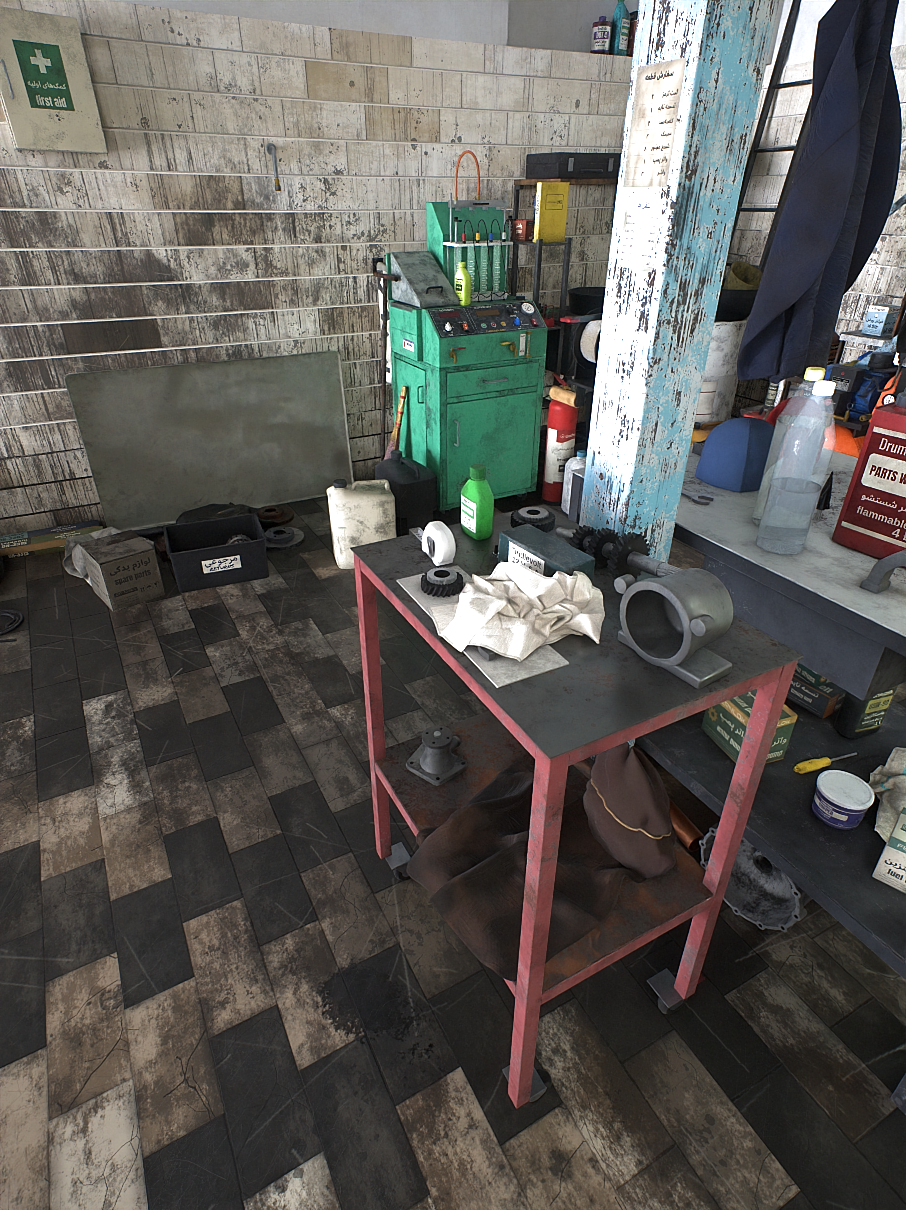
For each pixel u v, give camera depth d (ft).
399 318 11.421
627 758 4.176
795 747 5.733
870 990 5.136
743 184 14.246
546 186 10.985
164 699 7.967
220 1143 4.315
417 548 4.291
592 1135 4.347
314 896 5.757
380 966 5.247
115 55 9.340
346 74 10.643
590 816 4.498
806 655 4.296
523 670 3.182
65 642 8.965
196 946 5.391
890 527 4.247
